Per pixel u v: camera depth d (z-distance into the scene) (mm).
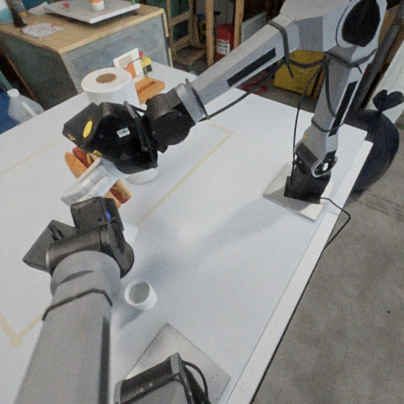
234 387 405
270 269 522
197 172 707
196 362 414
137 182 674
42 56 1418
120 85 469
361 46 316
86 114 361
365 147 761
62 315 159
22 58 1408
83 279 190
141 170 370
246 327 454
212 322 461
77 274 194
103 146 314
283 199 626
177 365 288
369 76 1589
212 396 386
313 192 604
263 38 298
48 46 1044
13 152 783
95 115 313
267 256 541
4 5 1206
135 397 259
